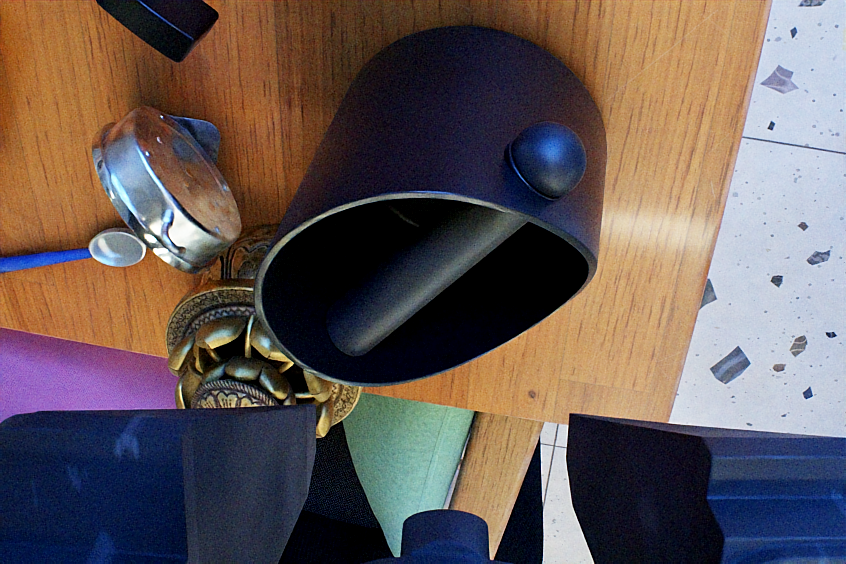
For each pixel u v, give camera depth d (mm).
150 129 425
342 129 369
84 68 452
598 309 483
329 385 451
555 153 329
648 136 420
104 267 530
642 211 444
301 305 392
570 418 212
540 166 330
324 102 440
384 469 731
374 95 374
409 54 389
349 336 395
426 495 728
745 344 1464
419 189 319
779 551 125
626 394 514
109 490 138
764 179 1287
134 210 405
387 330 392
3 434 136
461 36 391
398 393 546
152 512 139
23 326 573
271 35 424
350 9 410
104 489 138
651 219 445
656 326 483
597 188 381
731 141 413
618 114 416
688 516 144
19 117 477
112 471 137
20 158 493
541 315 411
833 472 135
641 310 478
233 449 159
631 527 169
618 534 175
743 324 1441
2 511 139
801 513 132
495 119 352
